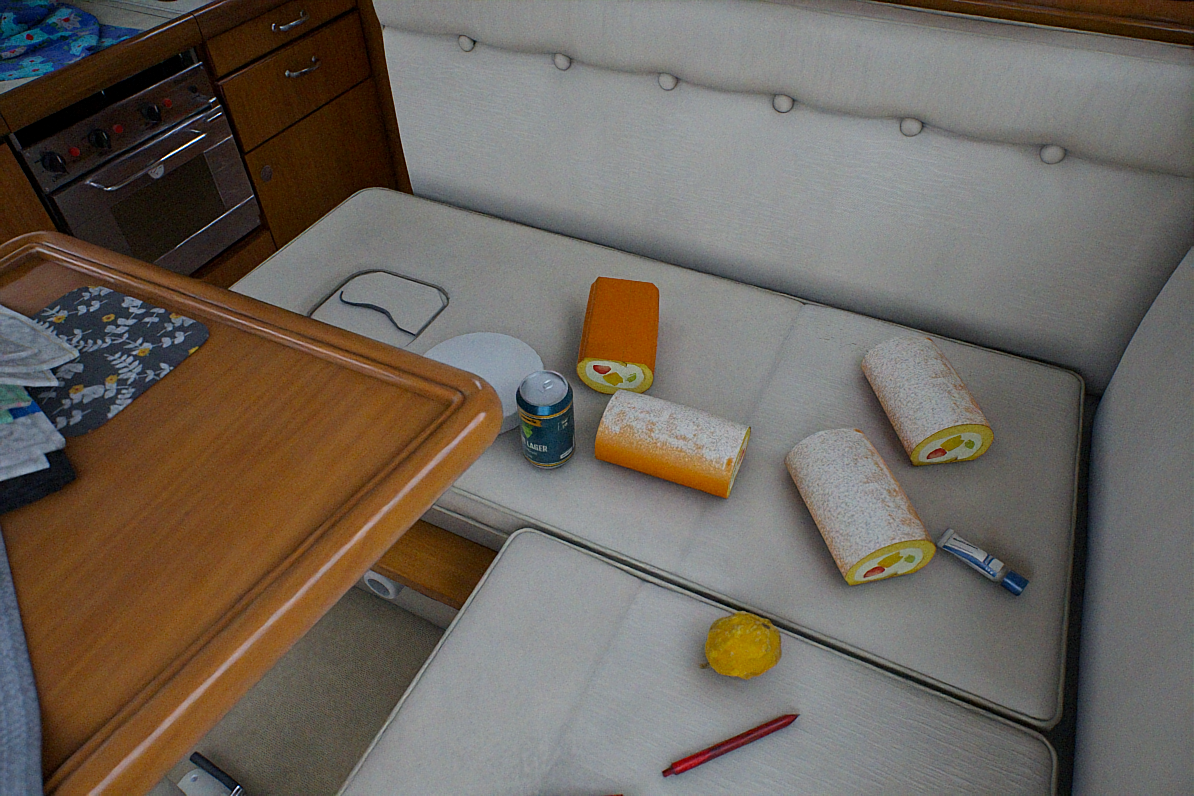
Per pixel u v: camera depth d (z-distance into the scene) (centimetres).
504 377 102.6
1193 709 56.1
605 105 117.4
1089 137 92.2
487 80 124.0
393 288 125.4
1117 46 88.1
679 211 122.8
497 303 119.5
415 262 128.6
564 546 90.0
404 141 139.8
